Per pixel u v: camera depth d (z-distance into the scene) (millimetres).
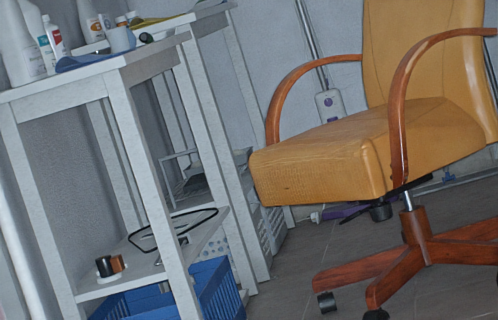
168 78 5066
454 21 3368
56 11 4094
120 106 3186
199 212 4007
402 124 3108
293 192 3347
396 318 3315
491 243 3284
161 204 3216
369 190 3104
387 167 3139
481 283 3392
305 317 3604
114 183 4049
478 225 3531
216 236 4254
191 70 4113
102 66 3143
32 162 3271
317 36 4890
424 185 4998
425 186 4995
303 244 4612
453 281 3499
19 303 3128
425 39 3196
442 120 3279
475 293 3316
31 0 3876
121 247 3830
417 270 3421
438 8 3421
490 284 3356
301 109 5019
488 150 4943
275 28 4978
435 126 3245
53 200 3574
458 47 3349
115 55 3155
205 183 4356
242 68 4895
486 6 4860
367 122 3312
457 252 3372
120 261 3349
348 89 4982
